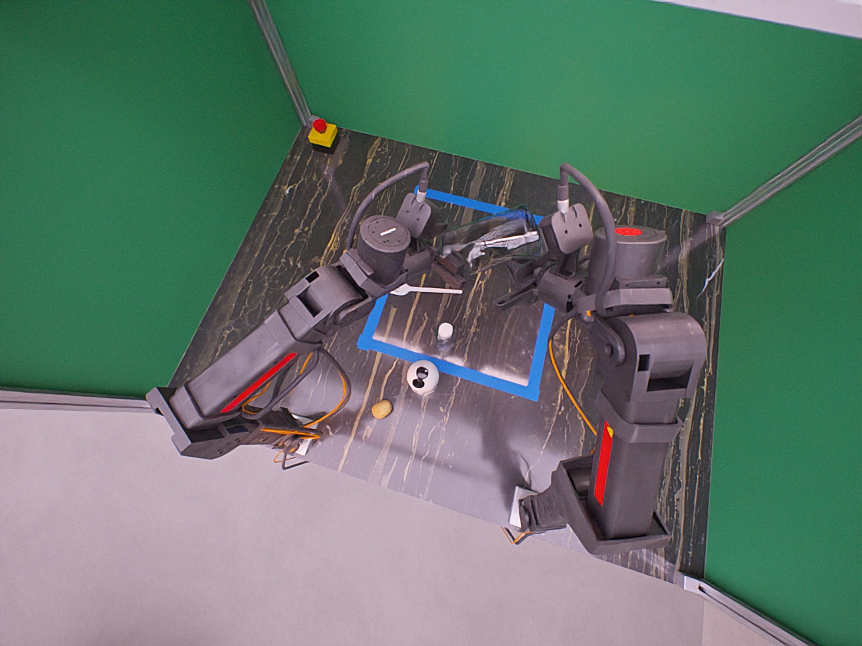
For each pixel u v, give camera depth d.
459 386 0.848
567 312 0.392
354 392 0.846
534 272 0.414
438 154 1.052
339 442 0.812
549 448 0.805
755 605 0.613
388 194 1.011
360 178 1.028
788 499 0.609
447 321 0.897
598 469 0.367
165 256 0.746
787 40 0.584
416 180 1.025
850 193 0.654
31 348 0.557
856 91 0.621
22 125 0.475
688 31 0.611
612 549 0.356
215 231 0.863
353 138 1.072
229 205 0.884
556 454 0.801
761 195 0.842
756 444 0.697
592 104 0.783
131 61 0.581
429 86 0.861
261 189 0.985
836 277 0.636
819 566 0.537
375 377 0.856
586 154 0.912
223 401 0.385
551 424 0.821
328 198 1.009
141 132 0.628
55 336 0.585
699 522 0.759
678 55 0.649
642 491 0.338
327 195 1.012
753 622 0.587
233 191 0.884
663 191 0.952
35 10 0.456
